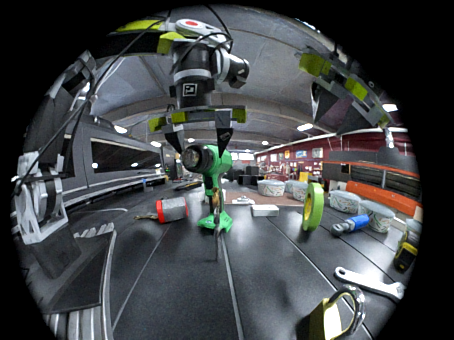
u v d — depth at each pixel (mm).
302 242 221
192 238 274
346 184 2352
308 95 1988
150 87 2149
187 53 63
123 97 2153
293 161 8347
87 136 364
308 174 6477
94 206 672
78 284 64
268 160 12850
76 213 511
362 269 93
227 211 442
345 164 2313
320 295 96
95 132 421
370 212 186
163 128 158
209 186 265
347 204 329
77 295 51
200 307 114
